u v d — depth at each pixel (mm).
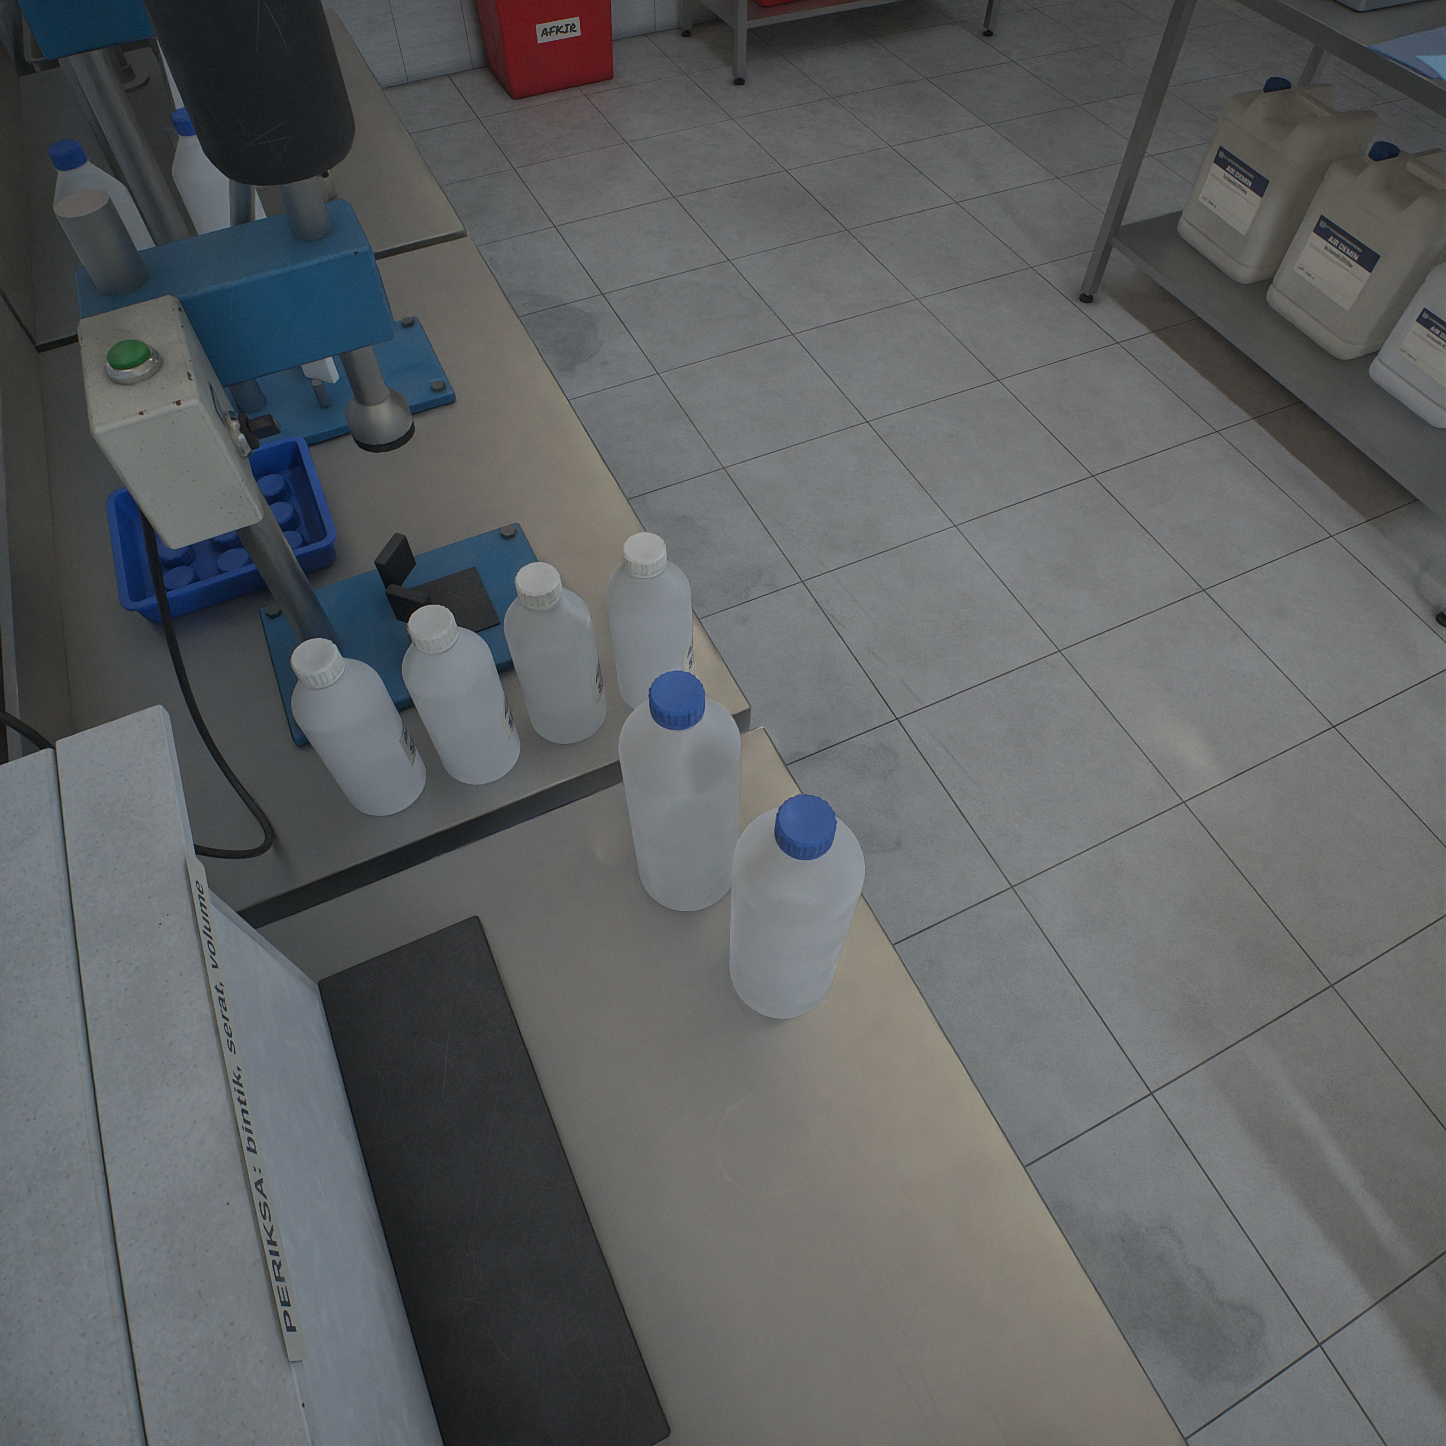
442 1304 606
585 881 782
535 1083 683
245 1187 330
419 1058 692
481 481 1036
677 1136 675
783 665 1970
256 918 785
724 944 753
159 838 404
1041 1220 645
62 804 413
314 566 955
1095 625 2032
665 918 765
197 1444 288
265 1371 299
